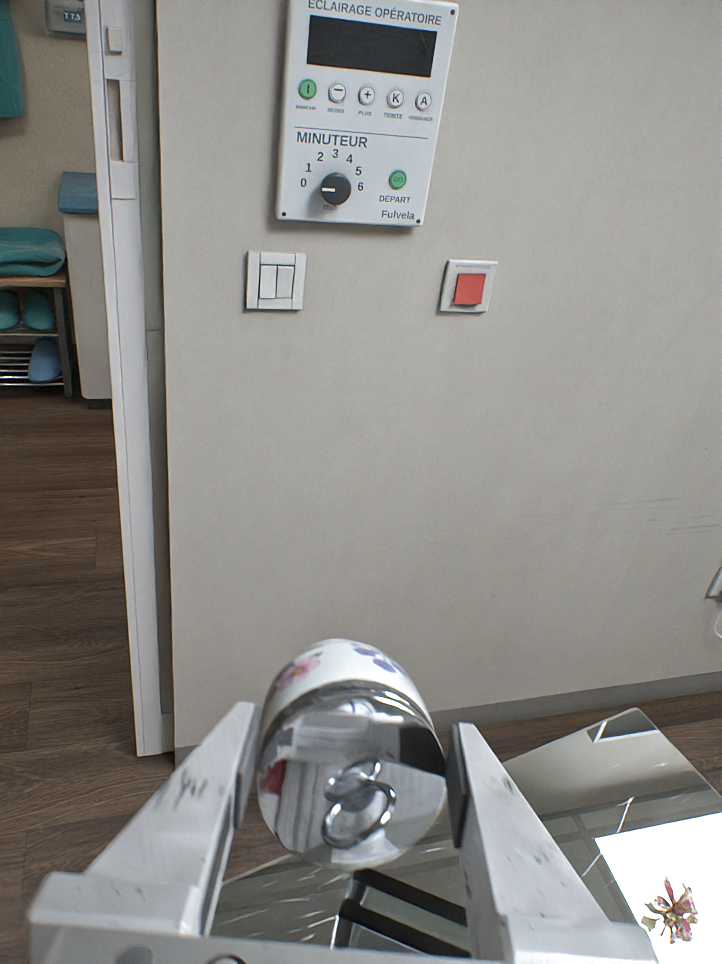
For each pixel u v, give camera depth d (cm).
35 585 207.1
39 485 241.4
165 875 16.0
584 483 149.4
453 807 21.5
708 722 199.9
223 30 89.8
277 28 91.1
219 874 18.6
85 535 225.7
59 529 226.2
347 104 95.9
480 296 117.5
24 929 139.3
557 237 116.8
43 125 255.3
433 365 124.5
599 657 185.7
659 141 112.0
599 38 101.4
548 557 159.4
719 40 105.6
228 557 136.9
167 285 105.6
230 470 126.2
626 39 102.3
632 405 140.8
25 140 256.4
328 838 21.3
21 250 253.7
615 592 172.3
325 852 23.4
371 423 128.0
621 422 142.5
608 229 118.3
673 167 115.0
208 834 17.4
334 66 93.0
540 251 117.5
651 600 177.6
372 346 119.5
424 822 23.7
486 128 104.4
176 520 129.2
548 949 14.7
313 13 89.2
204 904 16.5
